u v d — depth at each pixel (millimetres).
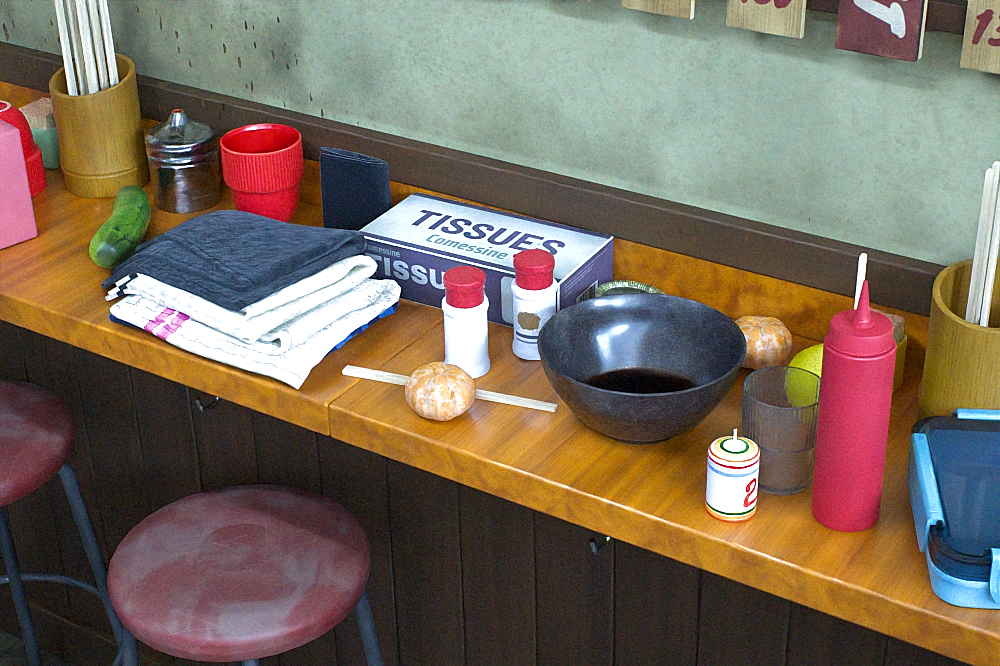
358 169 1670
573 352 1441
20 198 1735
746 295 1555
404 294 1621
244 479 2132
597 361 1454
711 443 1285
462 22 1623
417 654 2088
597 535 1822
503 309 1565
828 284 1497
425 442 1406
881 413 1225
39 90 1997
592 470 1356
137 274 1602
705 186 1548
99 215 1813
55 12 1949
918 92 1390
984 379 1323
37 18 1971
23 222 1747
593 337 1456
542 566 1891
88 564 2427
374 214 1687
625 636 1865
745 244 1528
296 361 1484
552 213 1639
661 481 1340
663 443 1389
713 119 1512
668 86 1524
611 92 1562
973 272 1332
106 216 1811
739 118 1497
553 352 1419
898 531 1274
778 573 1251
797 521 1288
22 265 1710
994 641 1167
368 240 1613
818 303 1514
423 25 1652
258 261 1562
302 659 2231
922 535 1222
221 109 1836
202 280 1549
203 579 1761
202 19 1819
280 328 1509
